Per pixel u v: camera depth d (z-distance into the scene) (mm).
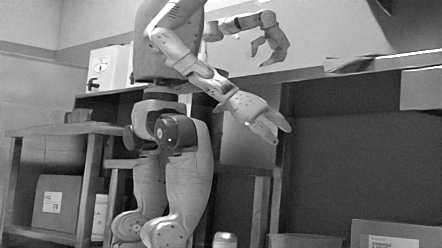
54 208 2698
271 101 1920
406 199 1960
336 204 2152
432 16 2004
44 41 3868
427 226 1464
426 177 1923
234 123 2600
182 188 1470
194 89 1820
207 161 1495
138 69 1635
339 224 2128
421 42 2017
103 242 2258
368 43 2170
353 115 2164
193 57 1441
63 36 3877
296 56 2409
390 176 2016
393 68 1335
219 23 1846
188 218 1470
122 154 3171
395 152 2018
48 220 2720
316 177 2236
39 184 2830
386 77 1429
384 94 1674
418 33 2031
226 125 2634
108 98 3027
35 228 2735
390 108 1939
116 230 1650
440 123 1920
